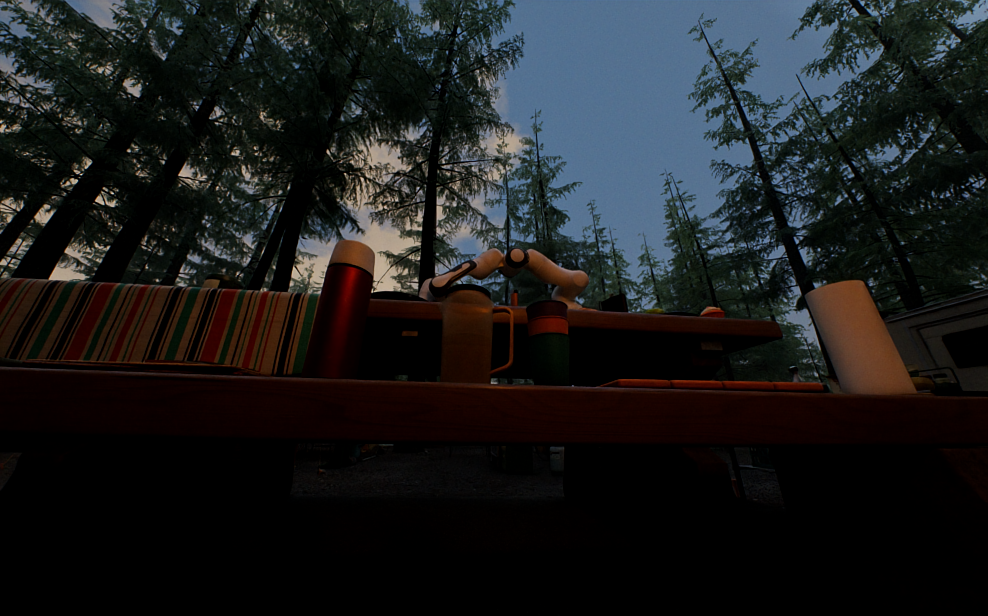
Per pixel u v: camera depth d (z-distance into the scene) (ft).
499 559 3.207
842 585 1.743
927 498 1.435
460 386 1.296
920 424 1.450
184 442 3.553
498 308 1.963
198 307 2.508
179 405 1.158
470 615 2.218
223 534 3.741
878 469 1.623
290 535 3.782
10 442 2.769
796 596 1.982
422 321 2.724
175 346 2.376
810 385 1.493
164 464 3.311
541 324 1.617
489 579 2.769
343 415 1.205
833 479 1.825
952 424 1.468
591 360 4.097
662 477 3.389
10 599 2.124
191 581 2.586
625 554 3.370
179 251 37.106
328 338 1.592
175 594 2.375
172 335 2.402
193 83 33.261
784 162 48.463
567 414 1.296
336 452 12.312
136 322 2.406
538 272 4.638
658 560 3.212
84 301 2.422
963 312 7.204
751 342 3.174
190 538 3.570
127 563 2.866
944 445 1.432
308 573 2.806
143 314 2.434
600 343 3.303
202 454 3.819
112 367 1.289
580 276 4.364
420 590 2.556
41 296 2.394
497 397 1.292
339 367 1.574
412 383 1.284
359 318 1.737
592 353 3.730
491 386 1.311
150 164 28.511
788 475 2.085
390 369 4.962
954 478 1.354
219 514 4.136
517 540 3.776
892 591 1.532
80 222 28.577
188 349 2.379
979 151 34.878
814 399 1.440
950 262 40.662
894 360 1.954
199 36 36.530
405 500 5.800
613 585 2.679
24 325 2.298
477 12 39.418
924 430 1.440
